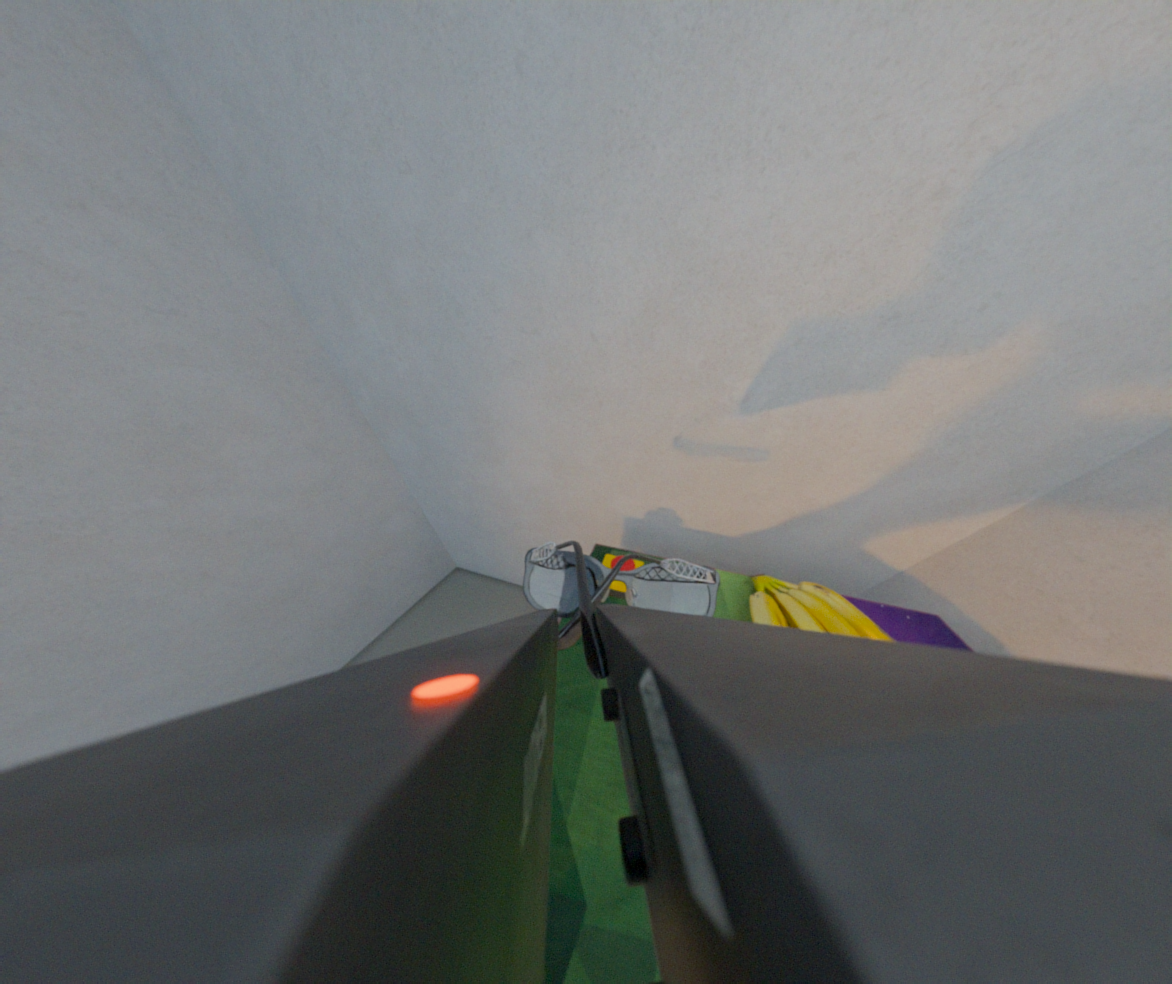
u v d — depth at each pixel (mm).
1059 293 269
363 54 298
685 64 245
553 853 203
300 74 324
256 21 305
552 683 60
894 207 264
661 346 407
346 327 555
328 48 303
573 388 497
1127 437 325
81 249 353
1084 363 296
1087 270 256
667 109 264
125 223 374
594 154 298
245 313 494
